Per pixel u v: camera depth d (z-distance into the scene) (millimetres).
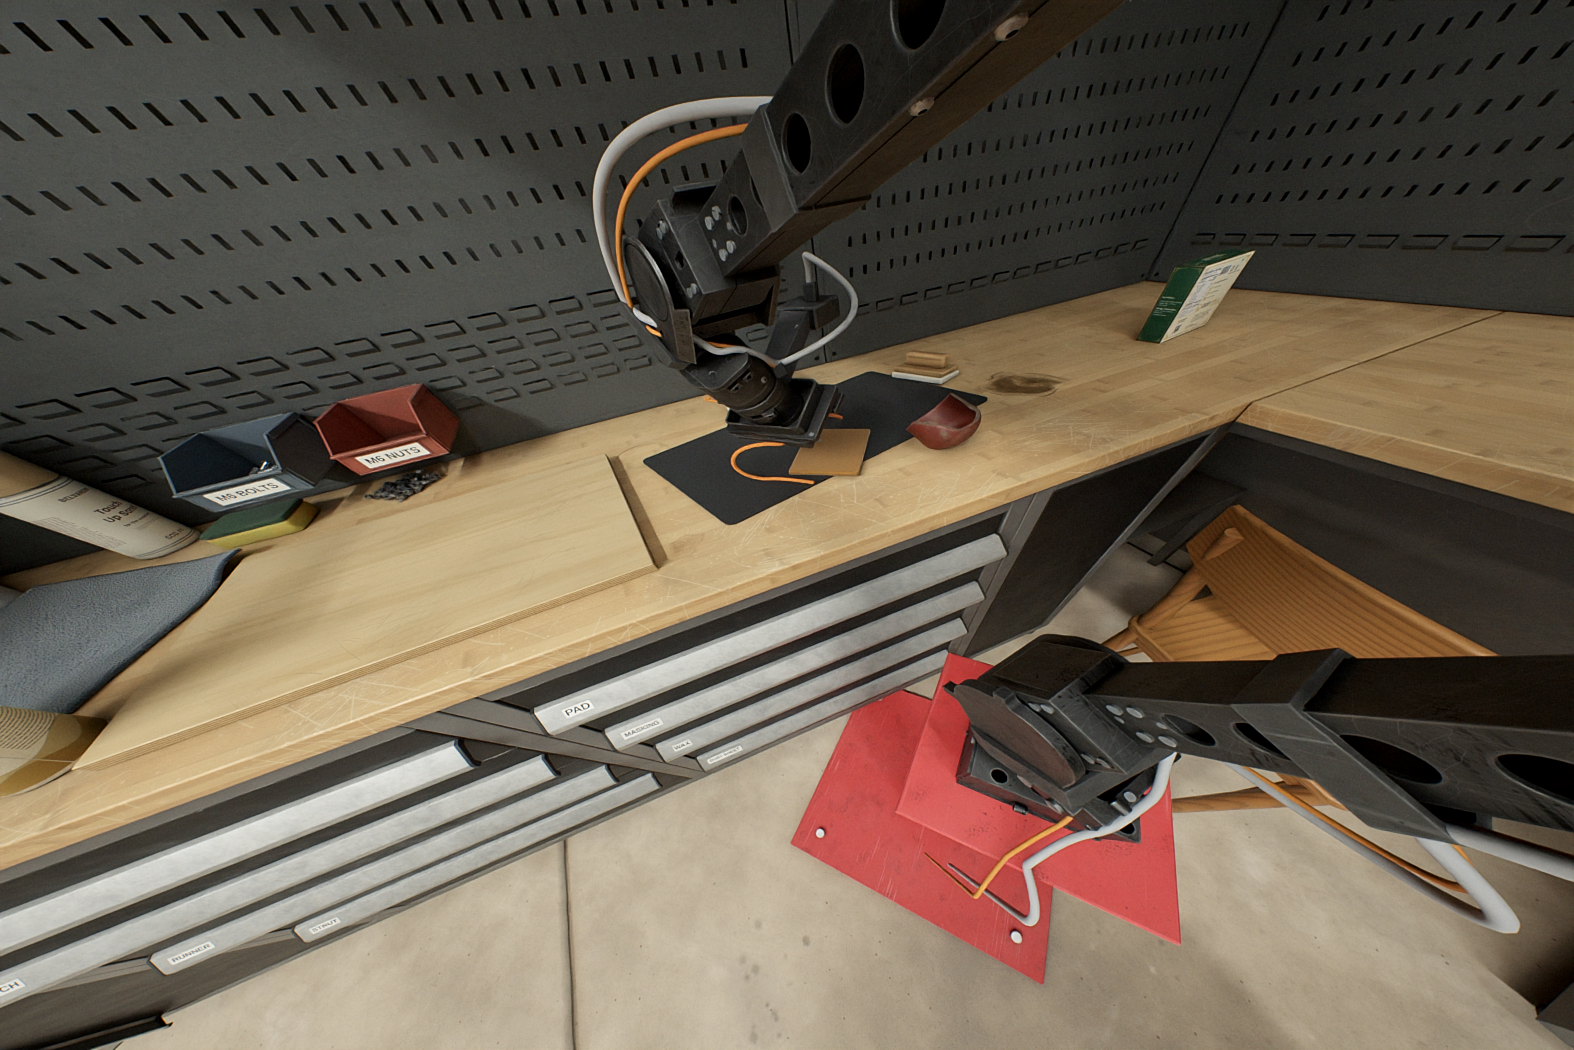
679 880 869
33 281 392
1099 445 468
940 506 420
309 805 384
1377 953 680
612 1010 739
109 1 313
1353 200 658
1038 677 213
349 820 458
